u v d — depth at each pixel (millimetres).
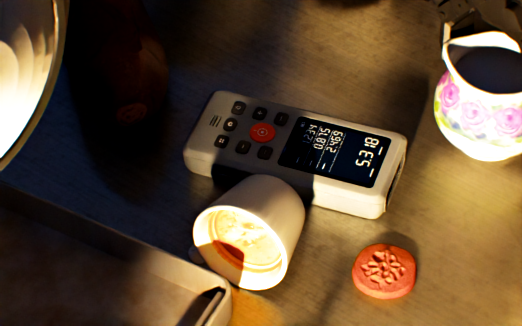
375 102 967
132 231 898
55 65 351
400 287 856
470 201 906
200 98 975
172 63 999
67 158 942
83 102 940
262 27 1020
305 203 909
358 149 906
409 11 1027
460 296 856
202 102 972
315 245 886
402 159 917
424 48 1001
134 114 921
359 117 958
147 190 921
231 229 858
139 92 913
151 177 928
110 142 950
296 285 866
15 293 864
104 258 879
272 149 907
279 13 1030
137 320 848
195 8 1036
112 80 914
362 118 957
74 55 949
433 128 949
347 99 970
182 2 1041
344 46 1004
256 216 823
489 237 886
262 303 858
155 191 920
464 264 872
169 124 959
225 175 913
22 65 329
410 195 911
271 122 924
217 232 866
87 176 930
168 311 851
